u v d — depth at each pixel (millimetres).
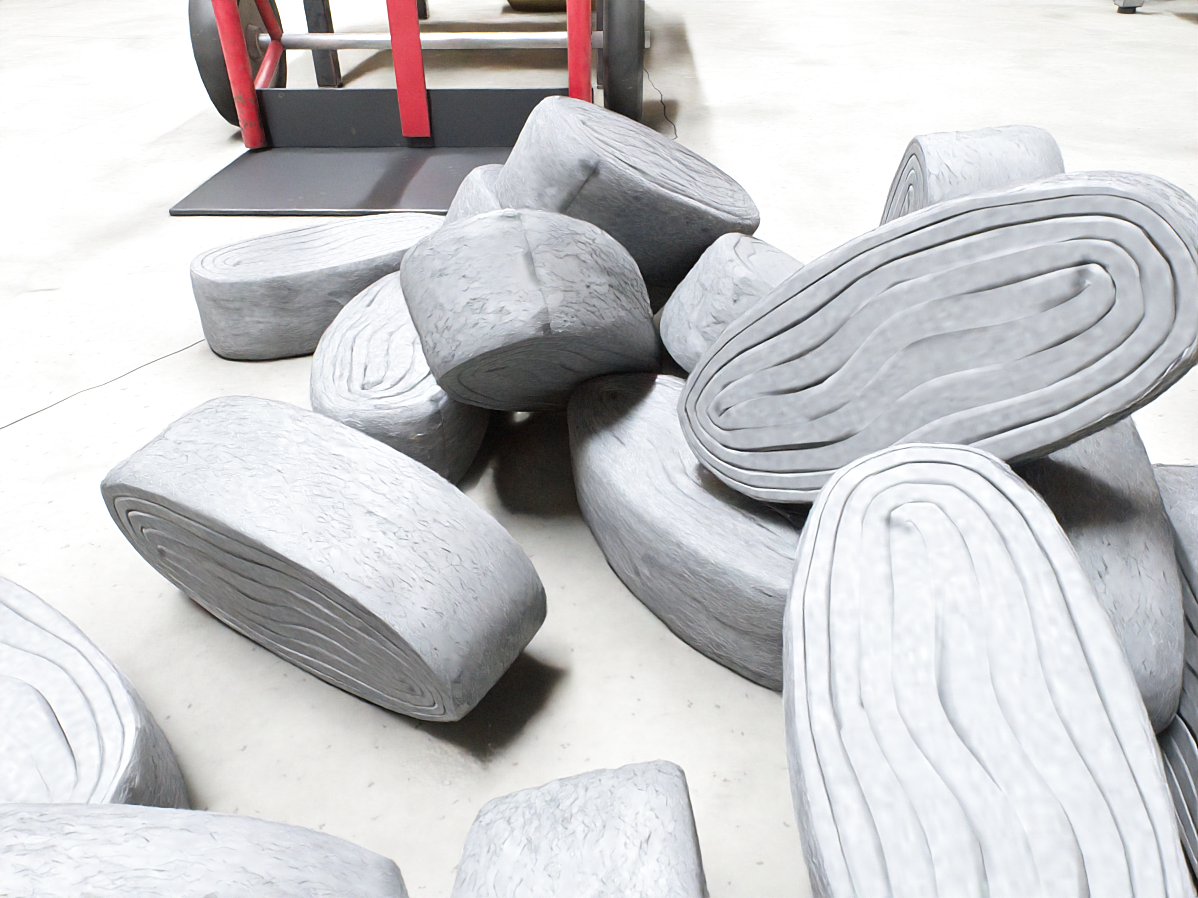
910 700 239
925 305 290
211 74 989
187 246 775
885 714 239
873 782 231
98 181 936
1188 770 289
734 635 349
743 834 305
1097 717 224
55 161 1001
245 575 333
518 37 1034
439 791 320
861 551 265
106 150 1036
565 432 518
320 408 439
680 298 460
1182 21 1675
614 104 1001
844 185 890
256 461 328
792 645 256
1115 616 291
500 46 1042
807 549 270
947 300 286
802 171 930
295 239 621
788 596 271
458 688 303
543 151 460
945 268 284
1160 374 253
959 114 1118
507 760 331
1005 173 380
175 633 388
